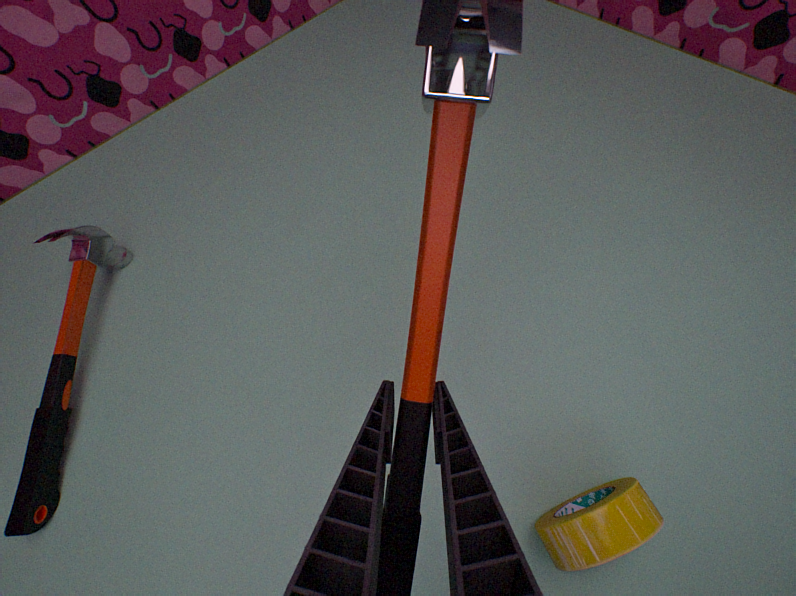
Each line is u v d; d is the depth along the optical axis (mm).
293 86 688
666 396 410
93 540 380
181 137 644
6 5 482
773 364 419
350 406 425
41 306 508
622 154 569
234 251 530
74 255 462
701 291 463
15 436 432
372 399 427
